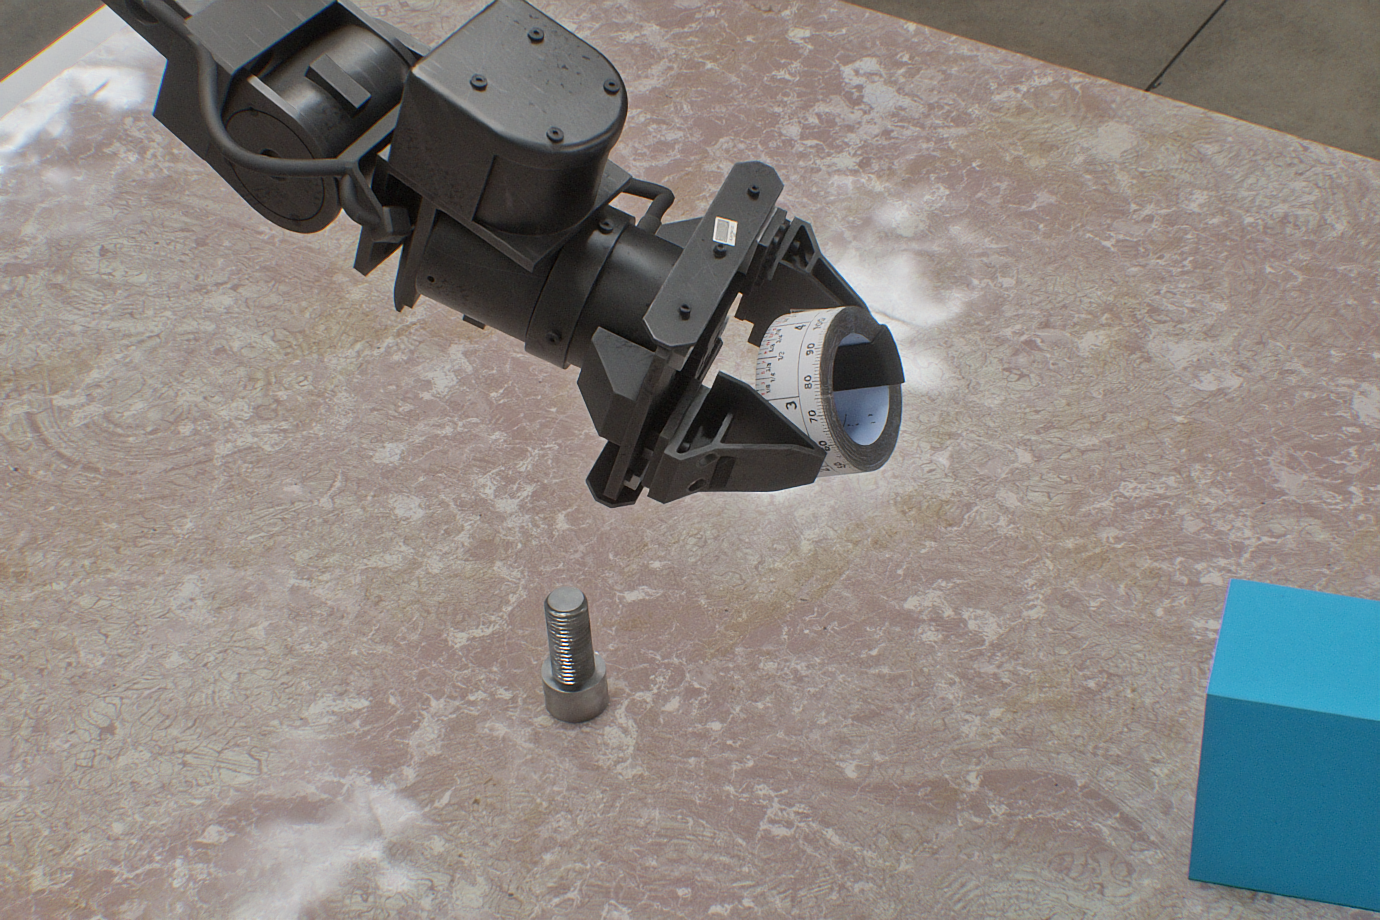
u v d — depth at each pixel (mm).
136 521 1522
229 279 1669
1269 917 1291
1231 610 1267
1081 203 1677
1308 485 1494
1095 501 1494
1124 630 1425
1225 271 1624
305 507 1523
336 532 1508
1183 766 1359
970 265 1641
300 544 1503
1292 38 3181
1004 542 1475
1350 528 1469
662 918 1309
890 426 1133
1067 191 1686
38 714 1424
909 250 1654
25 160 1766
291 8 1137
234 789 1381
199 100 1132
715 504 1508
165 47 1158
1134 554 1464
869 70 1786
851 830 1341
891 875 1320
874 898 1311
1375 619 1259
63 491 1543
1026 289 1622
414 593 1472
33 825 1371
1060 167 1703
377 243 1135
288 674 1435
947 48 1799
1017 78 1771
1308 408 1537
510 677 1425
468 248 1110
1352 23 3195
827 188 1701
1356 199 1666
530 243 1088
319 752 1395
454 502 1520
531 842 1346
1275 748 1243
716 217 1113
